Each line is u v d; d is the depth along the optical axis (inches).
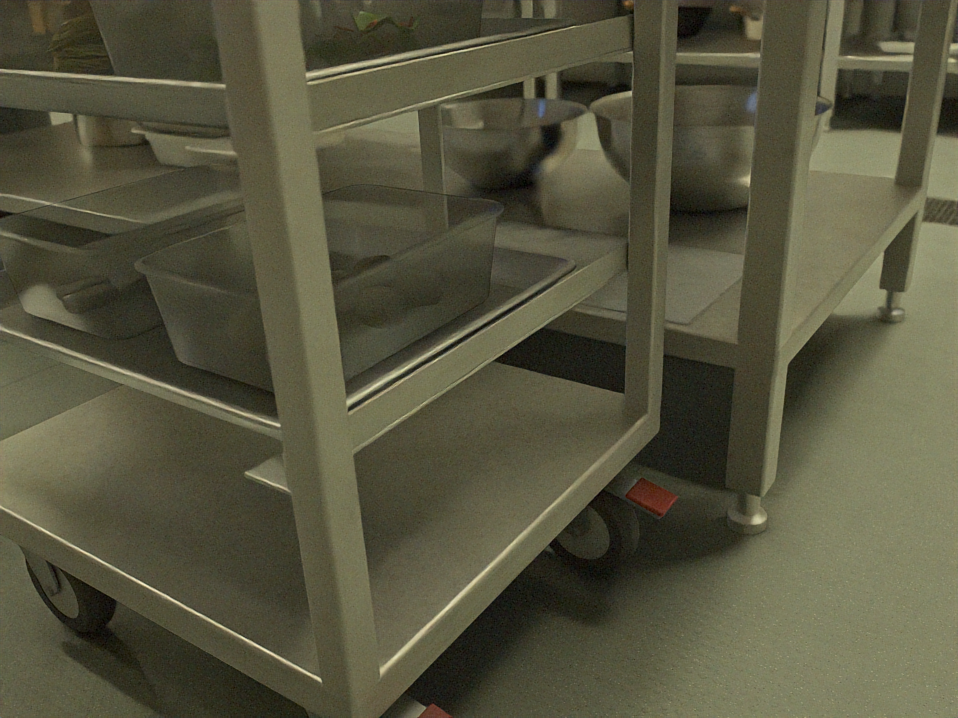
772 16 26.81
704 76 128.48
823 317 35.05
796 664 28.23
